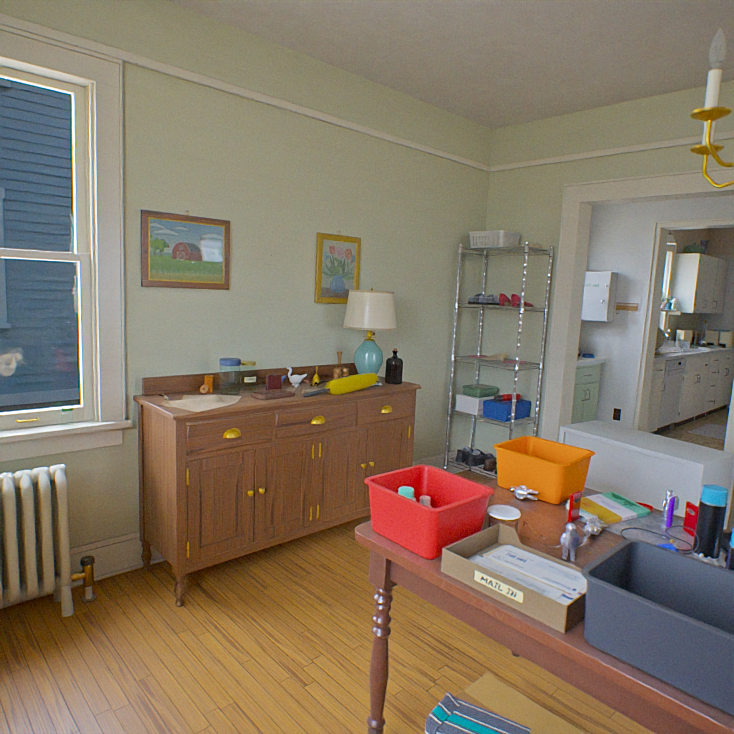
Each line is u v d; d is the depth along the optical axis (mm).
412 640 2311
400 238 3761
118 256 2522
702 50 2749
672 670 996
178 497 2383
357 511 3143
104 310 2513
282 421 2692
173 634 2269
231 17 2665
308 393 2801
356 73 3300
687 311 7130
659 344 6120
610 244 5156
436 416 4283
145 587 2607
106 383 2562
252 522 2663
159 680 2000
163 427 2453
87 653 2122
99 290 2486
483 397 4169
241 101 2847
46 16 2219
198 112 2702
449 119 3934
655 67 2986
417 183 3801
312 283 3312
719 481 2536
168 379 2724
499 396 4011
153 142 2577
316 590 2661
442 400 4307
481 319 4397
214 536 2538
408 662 2170
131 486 2727
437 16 2563
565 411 4046
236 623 2367
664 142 3356
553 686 2068
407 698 1975
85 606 2428
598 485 2872
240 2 2517
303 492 2855
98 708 1850
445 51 2936
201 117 2716
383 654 1636
